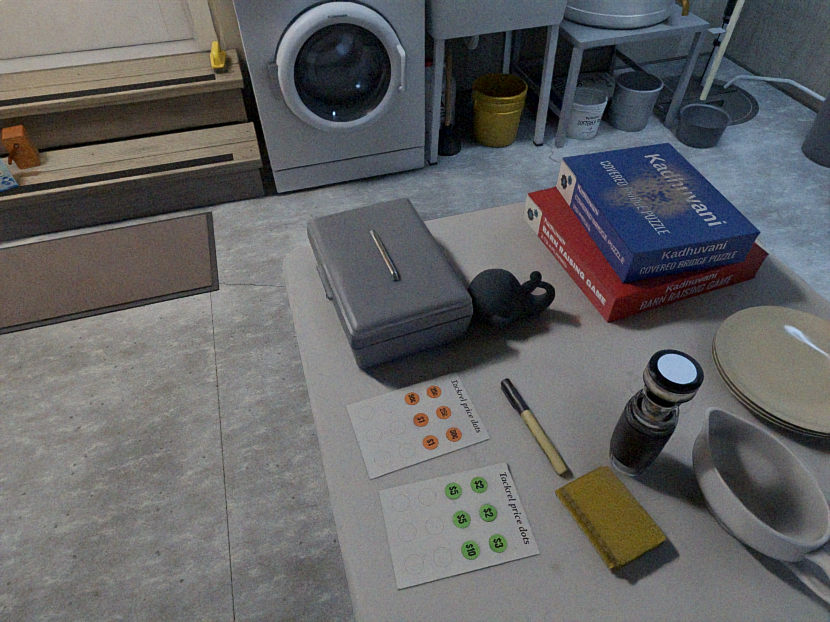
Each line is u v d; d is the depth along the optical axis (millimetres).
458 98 2808
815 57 2624
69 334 1754
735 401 703
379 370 738
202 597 1235
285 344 1723
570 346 764
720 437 626
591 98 2540
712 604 545
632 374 732
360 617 538
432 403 700
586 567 568
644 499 617
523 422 683
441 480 630
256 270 1952
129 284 1889
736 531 552
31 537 1327
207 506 1375
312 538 1320
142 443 1493
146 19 2305
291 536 1324
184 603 1227
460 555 575
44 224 2065
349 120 2065
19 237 2072
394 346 720
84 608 1222
